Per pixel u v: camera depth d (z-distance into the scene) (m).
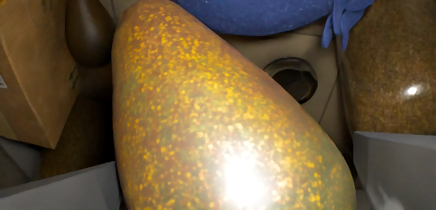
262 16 0.222
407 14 0.255
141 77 0.096
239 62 0.100
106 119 0.575
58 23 0.409
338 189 0.084
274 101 0.091
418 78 0.221
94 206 0.087
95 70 0.527
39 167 0.510
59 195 0.074
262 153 0.080
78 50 0.395
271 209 0.076
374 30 0.270
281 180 0.078
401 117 0.232
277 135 0.083
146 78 0.095
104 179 0.094
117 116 0.100
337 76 0.466
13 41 0.310
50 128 0.438
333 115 0.536
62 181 0.076
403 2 0.266
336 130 0.567
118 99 0.101
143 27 0.104
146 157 0.088
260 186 0.077
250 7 0.214
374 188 0.078
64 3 0.412
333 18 0.193
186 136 0.083
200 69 0.093
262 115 0.086
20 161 0.695
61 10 0.409
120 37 0.108
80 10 0.380
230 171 0.078
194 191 0.078
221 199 0.076
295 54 0.446
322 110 0.530
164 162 0.084
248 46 0.448
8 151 0.644
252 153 0.080
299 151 0.083
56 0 0.388
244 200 0.076
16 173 0.695
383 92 0.239
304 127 0.090
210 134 0.082
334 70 0.458
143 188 0.086
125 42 0.105
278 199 0.077
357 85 0.269
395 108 0.233
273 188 0.077
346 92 0.292
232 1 0.213
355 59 0.282
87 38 0.389
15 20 0.305
